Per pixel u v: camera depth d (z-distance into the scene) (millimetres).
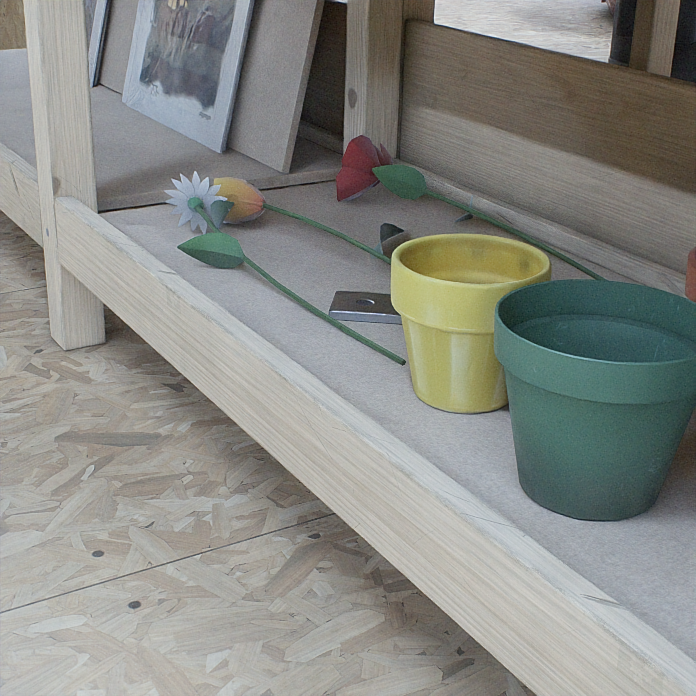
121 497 916
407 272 717
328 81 1411
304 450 741
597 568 594
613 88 1002
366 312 890
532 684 570
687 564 599
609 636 512
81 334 1175
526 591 560
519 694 713
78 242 1067
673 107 948
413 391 782
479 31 3314
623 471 614
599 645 519
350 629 768
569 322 686
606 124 1018
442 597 628
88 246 1044
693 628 550
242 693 708
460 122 1199
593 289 684
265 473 956
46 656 735
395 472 647
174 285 895
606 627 514
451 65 1194
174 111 1471
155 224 1109
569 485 625
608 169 1026
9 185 1238
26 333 1214
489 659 743
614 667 513
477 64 1157
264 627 768
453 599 619
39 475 944
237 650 745
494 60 1133
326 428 709
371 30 1226
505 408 762
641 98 976
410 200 1206
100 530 871
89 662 731
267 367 766
